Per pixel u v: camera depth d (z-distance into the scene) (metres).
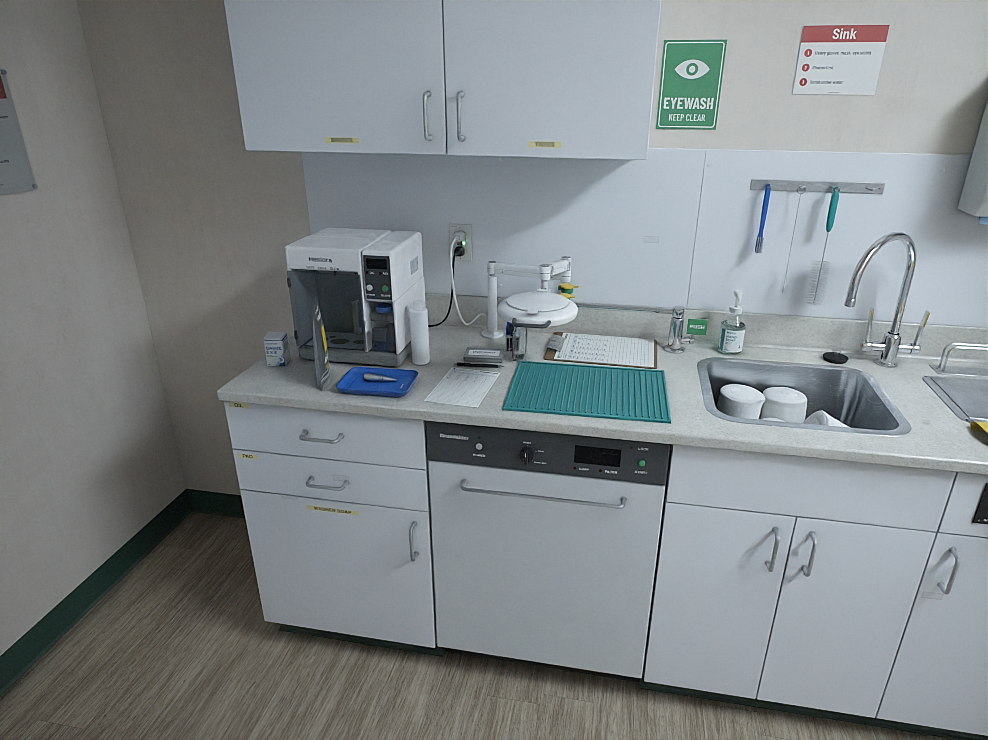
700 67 1.744
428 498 1.745
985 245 1.777
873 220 1.805
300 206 2.117
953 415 1.587
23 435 1.935
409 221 2.059
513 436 1.606
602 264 1.997
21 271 1.886
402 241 1.800
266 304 2.285
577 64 1.510
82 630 2.140
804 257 1.877
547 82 1.537
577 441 1.577
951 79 1.651
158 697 1.910
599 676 1.981
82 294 2.105
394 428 1.667
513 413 1.591
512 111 1.577
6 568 1.915
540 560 1.744
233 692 1.926
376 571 1.872
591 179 1.904
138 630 2.141
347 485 1.769
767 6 1.664
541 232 1.993
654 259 1.961
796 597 1.637
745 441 1.477
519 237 2.012
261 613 2.210
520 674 1.987
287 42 1.613
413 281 1.883
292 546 1.896
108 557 2.307
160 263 2.301
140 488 2.437
